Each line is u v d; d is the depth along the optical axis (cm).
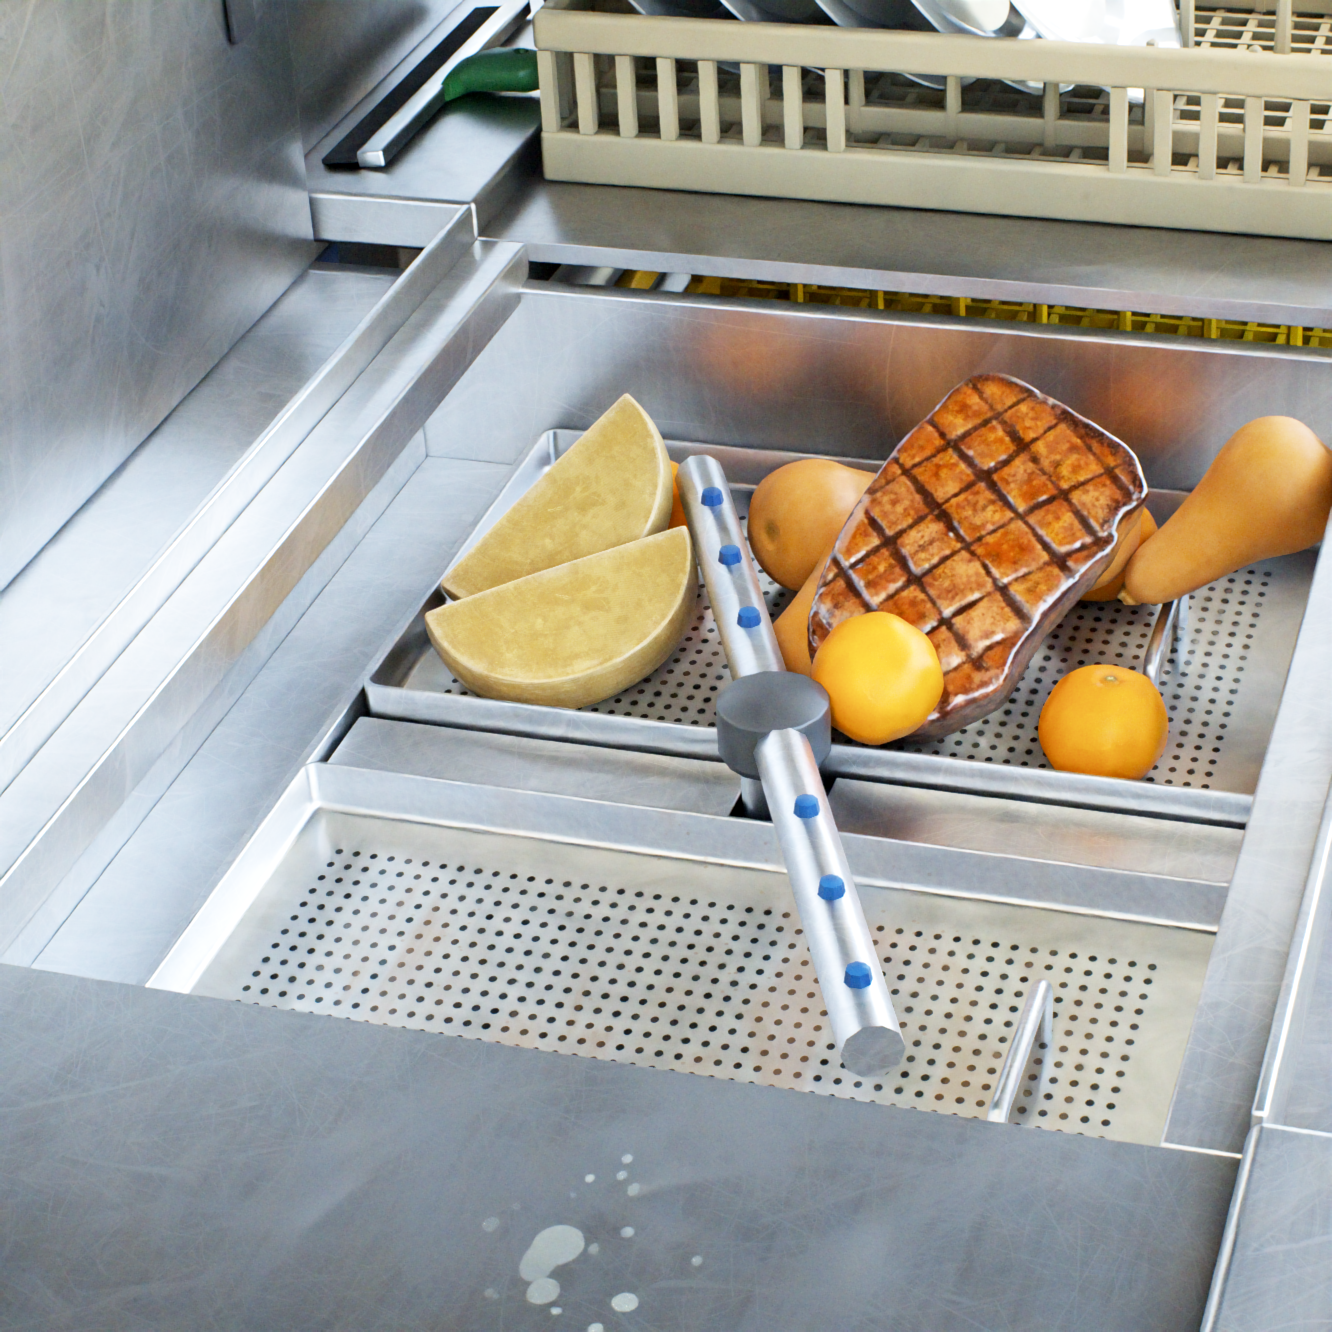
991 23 177.0
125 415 154.6
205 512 142.6
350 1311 100.2
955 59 166.4
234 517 145.7
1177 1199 102.7
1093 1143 105.3
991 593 146.5
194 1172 106.4
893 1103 127.1
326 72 179.2
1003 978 133.7
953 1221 102.3
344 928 139.3
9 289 142.0
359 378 157.6
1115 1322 98.0
